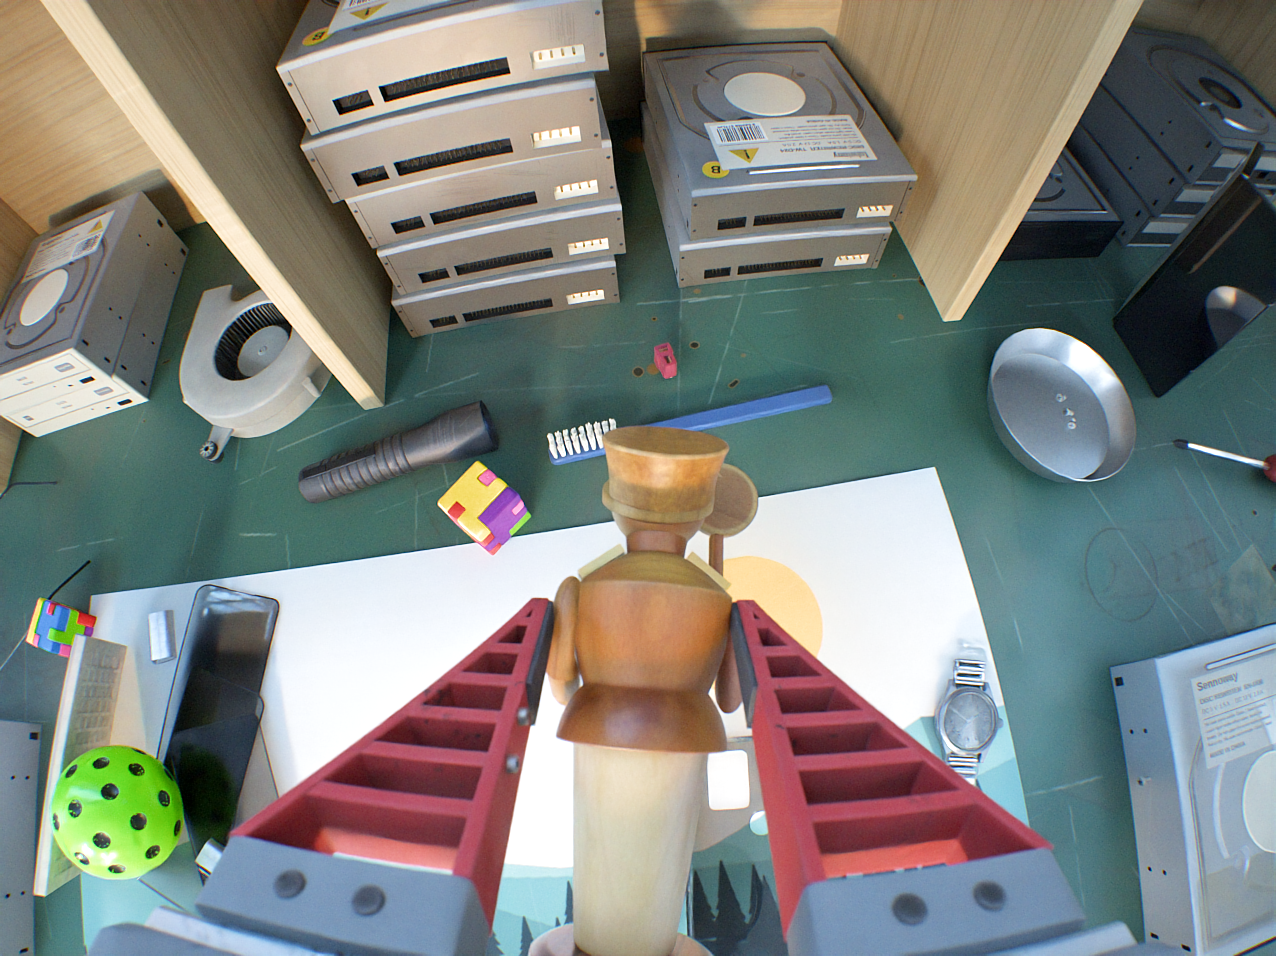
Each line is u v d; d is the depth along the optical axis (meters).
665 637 0.126
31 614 0.333
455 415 0.334
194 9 0.176
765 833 0.265
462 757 0.090
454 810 0.080
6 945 0.221
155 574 0.340
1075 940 0.055
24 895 0.245
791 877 0.074
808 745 0.099
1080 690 0.276
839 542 0.320
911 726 0.279
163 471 0.371
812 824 0.078
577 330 0.388
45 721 0.301
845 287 0.390
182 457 0.374
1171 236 0.386
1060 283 0.384
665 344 0.357
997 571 0.307
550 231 0.331
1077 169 0.380
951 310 0.362
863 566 0.314
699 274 0.386
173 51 0.166
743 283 0.395
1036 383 0.339
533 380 0.375
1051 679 0.281
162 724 0.299
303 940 0.060
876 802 0.079
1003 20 0.229
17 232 0.393
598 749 0.122
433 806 0.080
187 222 0.472
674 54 0.384
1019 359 0.347
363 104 0.238
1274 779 0.204
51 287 0.351
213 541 0.346
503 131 0.261
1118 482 0.321
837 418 0.351
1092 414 0.328
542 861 0.266
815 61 0.375
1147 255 0.394
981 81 0.264
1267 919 0.178
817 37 0.414
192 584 0.334
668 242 0.409
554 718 0.294
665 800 0.117
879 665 0.293
